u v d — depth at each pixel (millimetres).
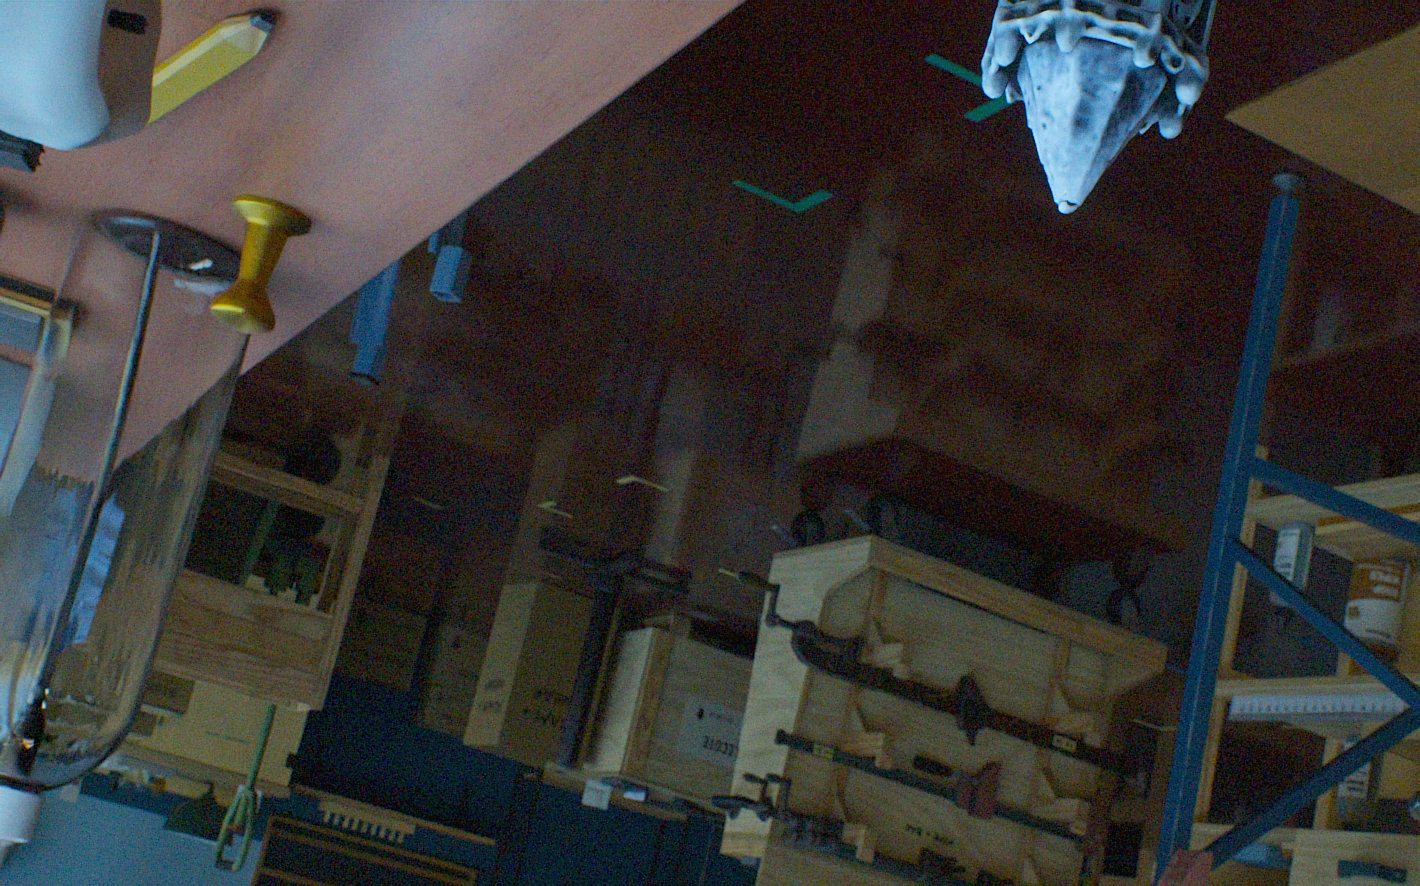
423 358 5362
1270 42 2798
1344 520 4109
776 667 5634
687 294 4353
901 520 5689
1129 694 7140
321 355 5596
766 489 5745
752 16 3091
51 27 566
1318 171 3115
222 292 834
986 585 5485
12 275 1053
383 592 9221
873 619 5572
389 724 9720
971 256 3759
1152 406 4283
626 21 602
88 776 9150
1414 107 2861
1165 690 6924
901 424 4843
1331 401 4002
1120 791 9207
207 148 798
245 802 7204
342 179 792
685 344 4683
